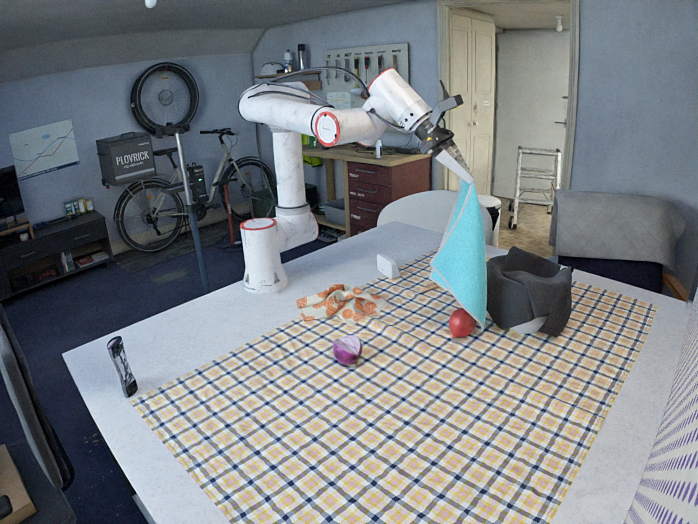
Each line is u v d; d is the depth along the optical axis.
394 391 0.927
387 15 3.188
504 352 1.030
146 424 0.842
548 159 4.646
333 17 3.571
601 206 1.993
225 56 4.315
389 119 0.986
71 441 1.782
